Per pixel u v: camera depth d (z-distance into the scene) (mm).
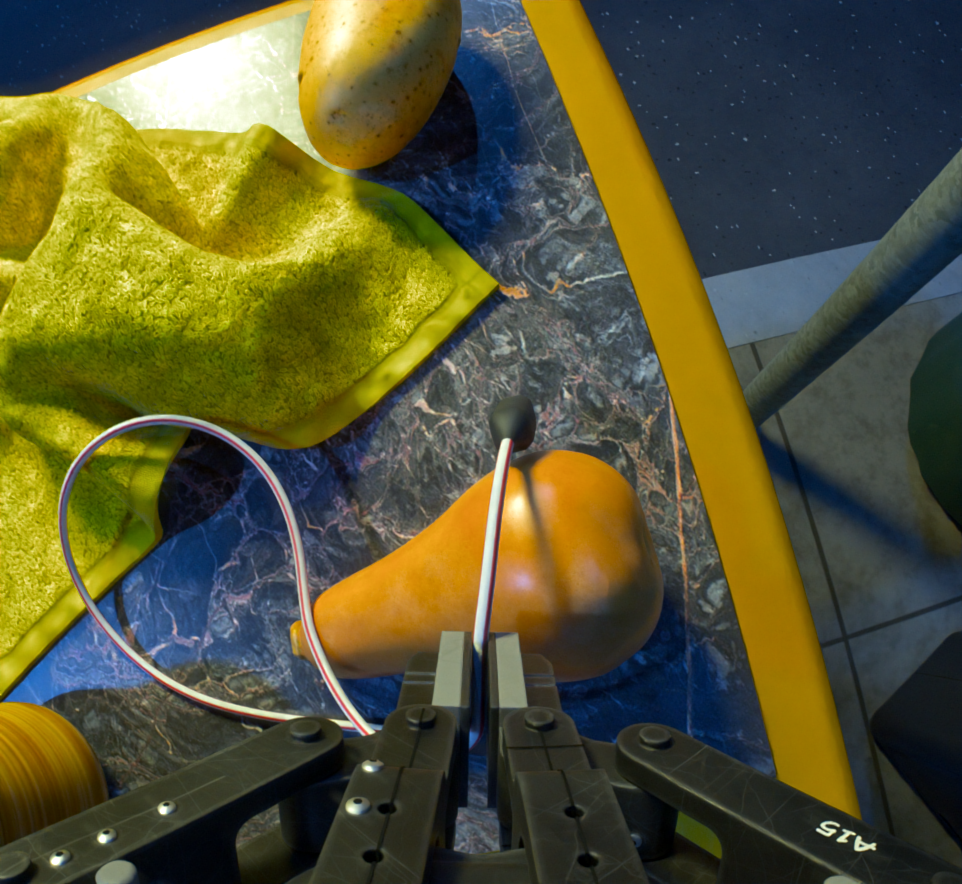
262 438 244
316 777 99
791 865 77
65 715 243
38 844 74
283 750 100
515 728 109
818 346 740
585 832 76
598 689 225
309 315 236
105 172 231
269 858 101
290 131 283
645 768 98
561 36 280
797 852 77
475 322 255
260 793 91
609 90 273
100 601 250
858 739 1081
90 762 217
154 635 245
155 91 298
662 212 259
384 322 254
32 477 260
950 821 960
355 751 109
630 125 270
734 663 222
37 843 74
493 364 251
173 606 247
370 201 262
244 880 95
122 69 307
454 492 244
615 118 269
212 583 247
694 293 252
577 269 255
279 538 247
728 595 227
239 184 253
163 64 301
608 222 258
